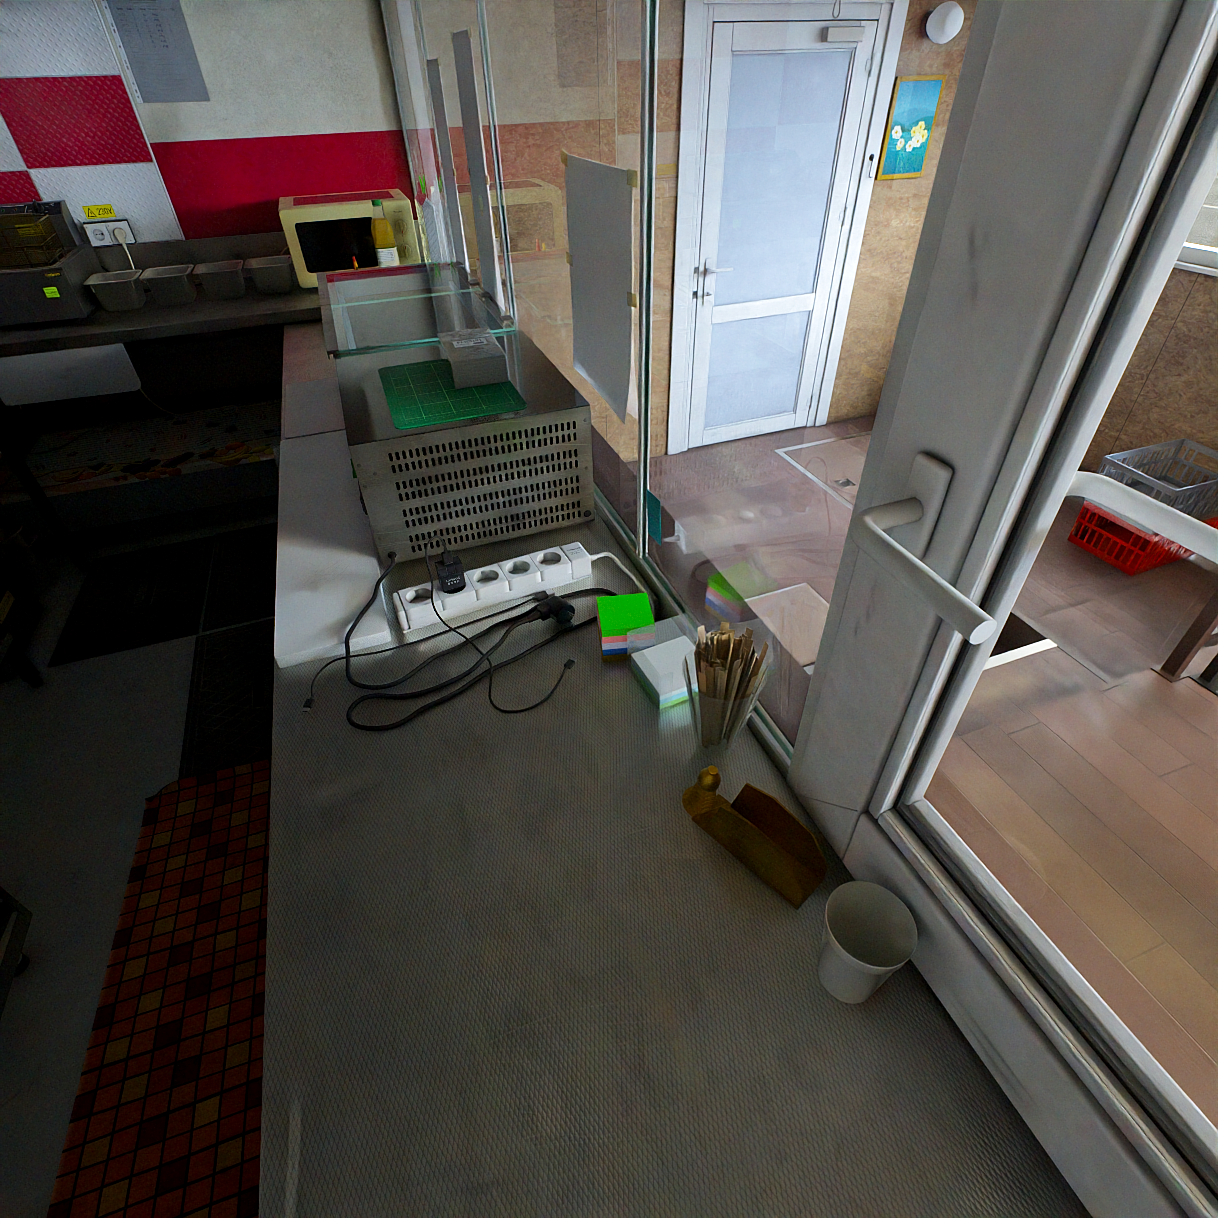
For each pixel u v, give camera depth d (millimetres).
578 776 815
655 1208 505
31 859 1600
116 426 2847
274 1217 506
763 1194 509
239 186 2571
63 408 2795
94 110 2311
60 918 1485
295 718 900
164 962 1401
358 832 762
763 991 621
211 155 2490
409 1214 505
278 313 2308
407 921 680
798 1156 527
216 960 1402
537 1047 590
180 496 2602
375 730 876
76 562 2505
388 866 728
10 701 2013
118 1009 1332
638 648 961
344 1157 533
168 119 2394
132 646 2190
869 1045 585
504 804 786
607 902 691
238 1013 1321
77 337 2153
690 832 751
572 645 1000
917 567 384
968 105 377
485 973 639
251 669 2091
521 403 1119
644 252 838
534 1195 512
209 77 2367
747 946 653
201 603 2361
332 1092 567
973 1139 532
